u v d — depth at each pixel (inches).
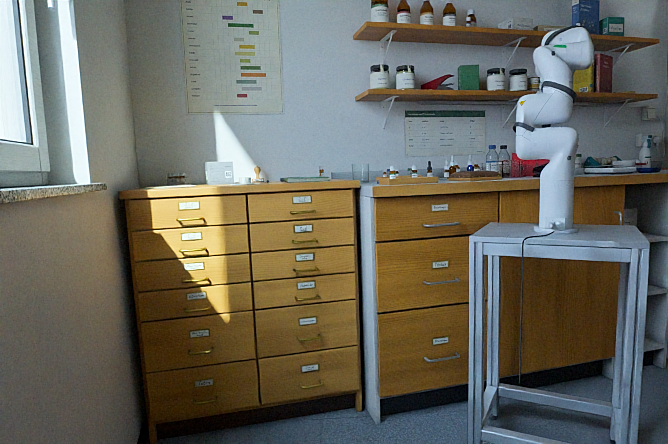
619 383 57.21
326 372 67.08
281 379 65.45
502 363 69.57
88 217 46.10
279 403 66.54
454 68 86.90
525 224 60.31
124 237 61.78
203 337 61.94
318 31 79.66
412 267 63.88
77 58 45.76
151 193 57.72
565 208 51.59
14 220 29.69
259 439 63.46
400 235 62.86
